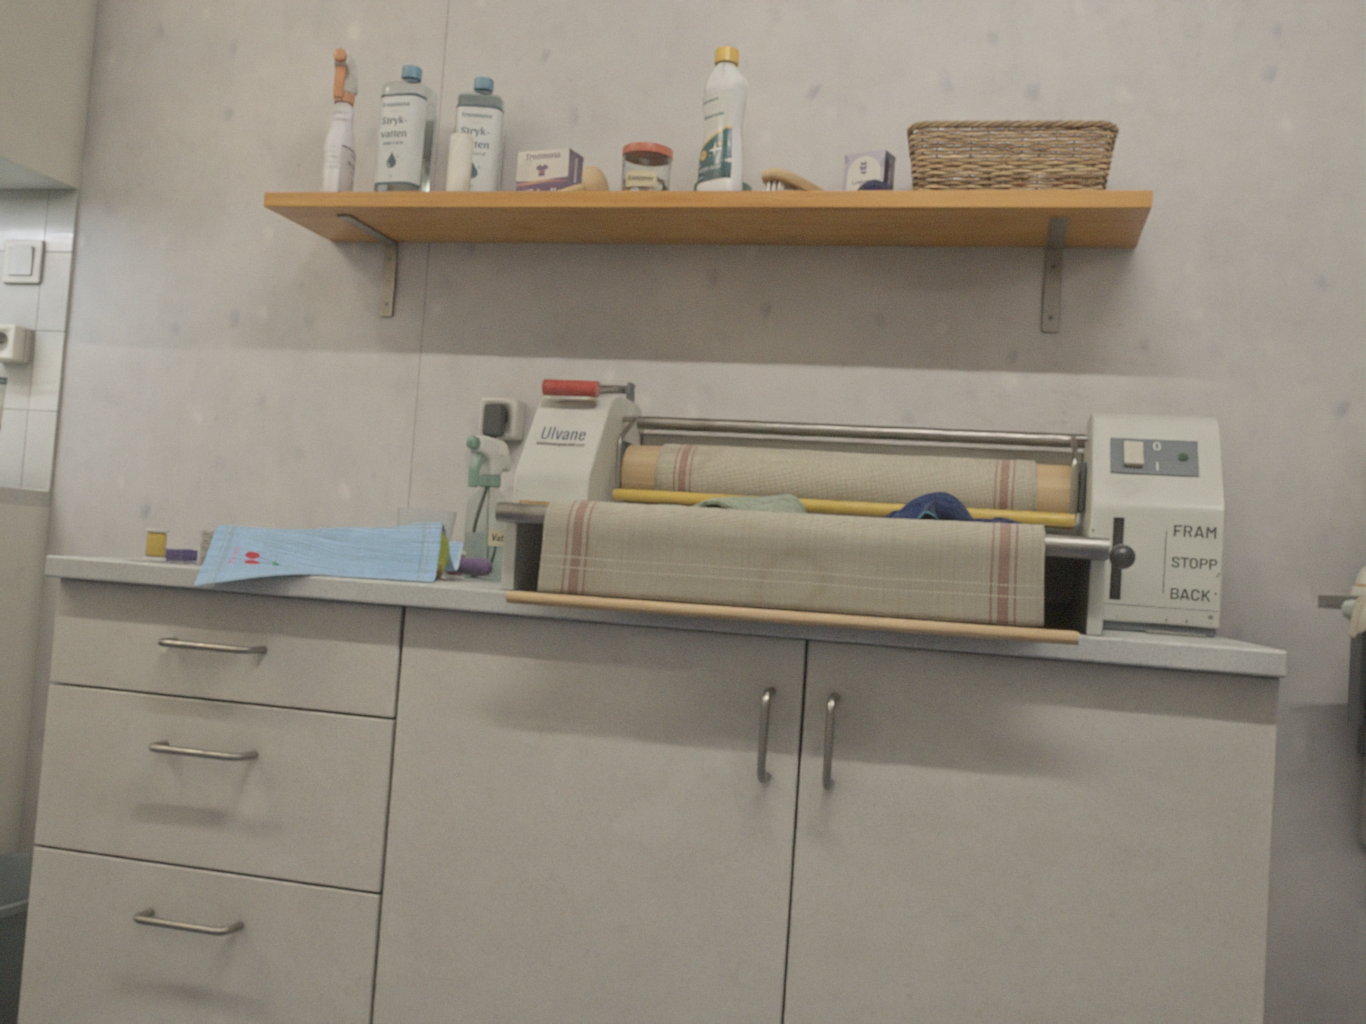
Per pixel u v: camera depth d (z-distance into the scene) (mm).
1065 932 1392
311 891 1603
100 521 2389
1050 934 1395
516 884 1541
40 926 1691
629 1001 1500
